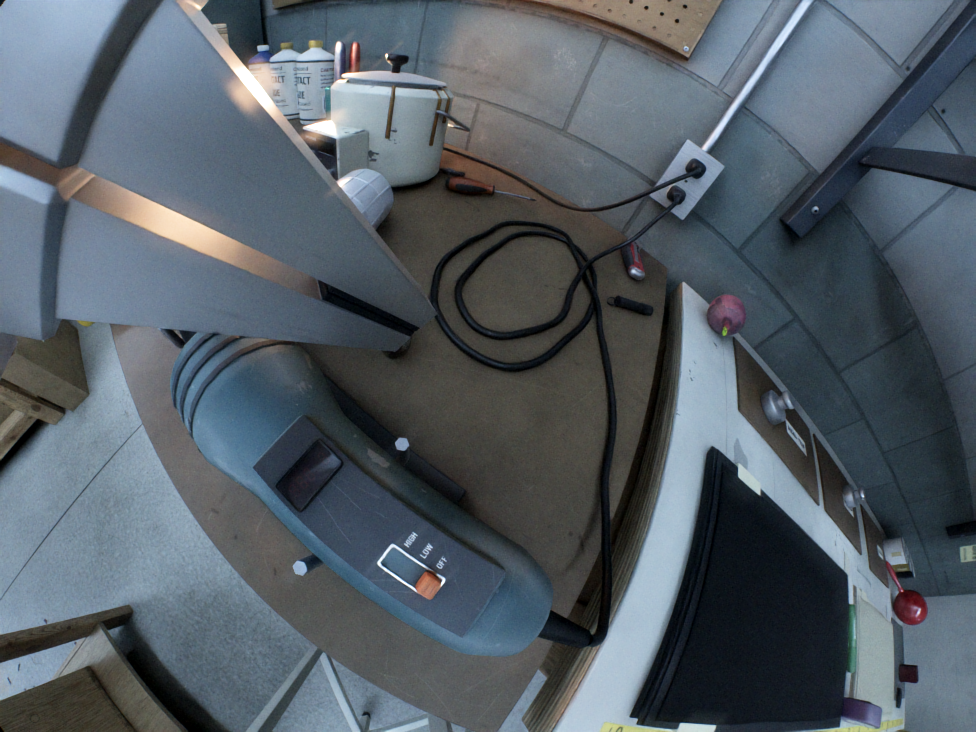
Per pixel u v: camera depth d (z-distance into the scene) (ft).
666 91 0.847
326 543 0.204
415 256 0.877
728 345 1.281
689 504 0.676
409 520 0.242
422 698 0.292
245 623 1.566
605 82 0.967
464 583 0.221
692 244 1.356
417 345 0.704
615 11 0.619
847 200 0.601
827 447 1.270
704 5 0.418
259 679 1.263
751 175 0.885
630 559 0.582
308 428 0.256
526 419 0.683
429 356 0.698
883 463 1.004
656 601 0.496
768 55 0.430
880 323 0.738
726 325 1.106
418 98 0.729
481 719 0.285
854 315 0.853
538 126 1.346
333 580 0.380
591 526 0.578
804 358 1.236
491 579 0.230
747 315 1.385
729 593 0.486
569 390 0.767
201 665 1.057
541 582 0.275
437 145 1.003
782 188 0.815
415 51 1.197
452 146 1.627
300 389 0.300
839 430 1.243
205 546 1.813
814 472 0.994
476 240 1.010
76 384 1.517
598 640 0.286
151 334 0.449
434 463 0.566
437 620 0.194
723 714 0.269
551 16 0.784
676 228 1.355
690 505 0.675
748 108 0.674
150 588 1.220
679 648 0.390
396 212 0.992
